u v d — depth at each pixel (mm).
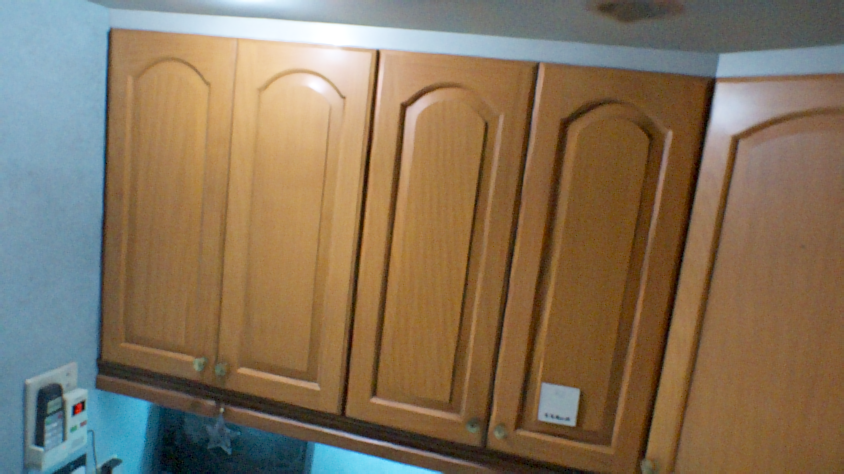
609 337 1076
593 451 1108
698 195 1001
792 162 872
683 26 836
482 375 1141
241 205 1217
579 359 1094
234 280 1243
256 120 1190
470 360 1144
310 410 1250
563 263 1079
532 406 1130
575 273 1076
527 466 1154
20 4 1058
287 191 1190
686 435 1020
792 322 868
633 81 1011
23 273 1147
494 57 1081
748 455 920
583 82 1030
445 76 1086
